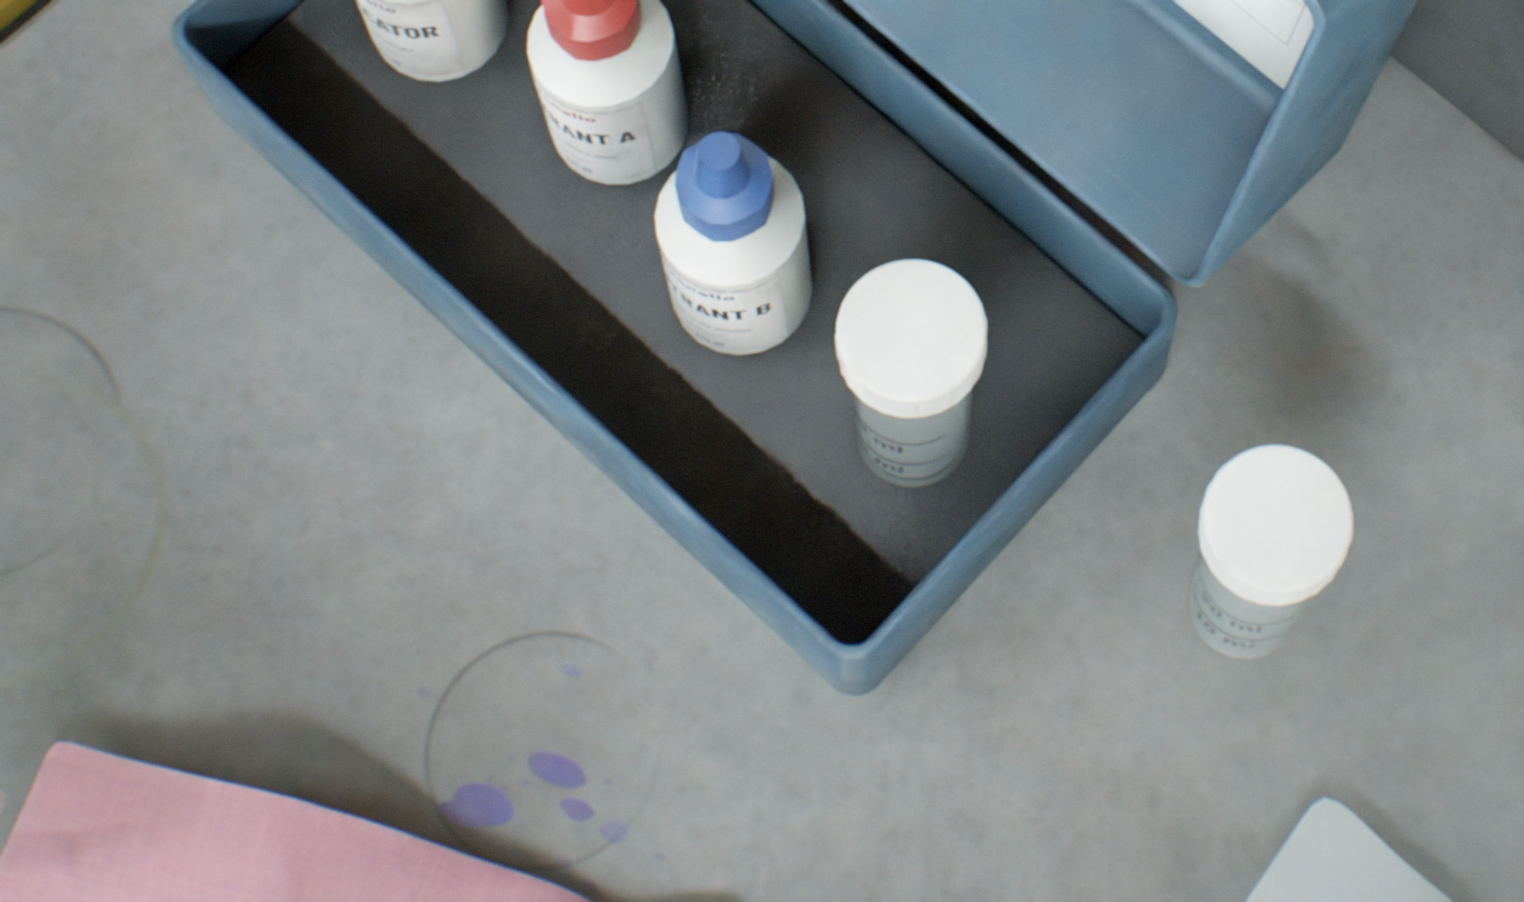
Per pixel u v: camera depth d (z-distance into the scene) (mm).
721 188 666
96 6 786
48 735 699
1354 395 756
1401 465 748
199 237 758
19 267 751
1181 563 733
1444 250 776
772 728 709
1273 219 777
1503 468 749
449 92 767
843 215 758
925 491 726
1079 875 698
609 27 691
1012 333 746
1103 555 733
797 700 713
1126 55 753
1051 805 705
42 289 749
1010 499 693
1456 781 713
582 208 755
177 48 735
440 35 742
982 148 735
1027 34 750
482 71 771
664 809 699
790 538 719
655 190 758
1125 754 711
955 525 722
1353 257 773
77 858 675
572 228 752
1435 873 703
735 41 779
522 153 761
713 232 676
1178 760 711
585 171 751
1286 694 720
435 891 676
